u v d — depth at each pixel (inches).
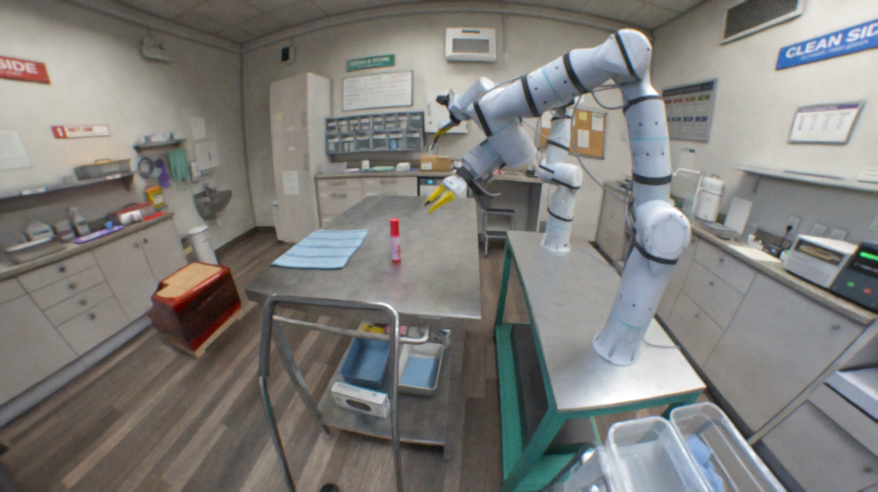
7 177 28.33
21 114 28.79
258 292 26.80
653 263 18.49
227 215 121.58
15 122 28.03
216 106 98.02
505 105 22.92
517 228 131.50
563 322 30.21
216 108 98.40
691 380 18.64
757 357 31.17
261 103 115.76
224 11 66.66
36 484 17.04
